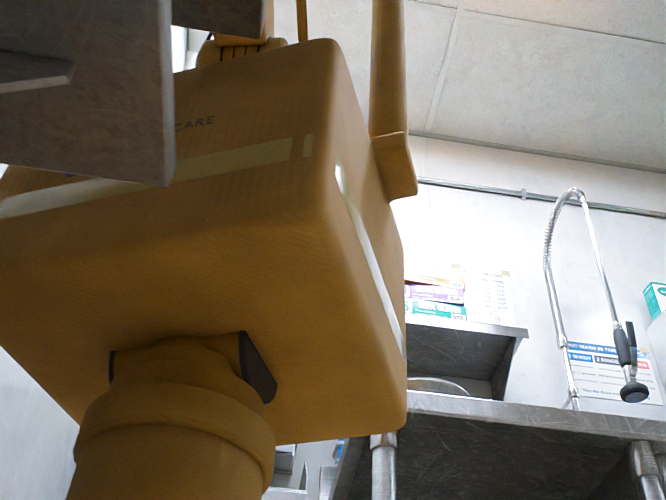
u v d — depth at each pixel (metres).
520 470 1.430
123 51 0.395
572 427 1.270
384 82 0.966
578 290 2.524
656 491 1.220
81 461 0.587
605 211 2.853
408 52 2.730
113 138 0.436
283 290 0.627
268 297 0.634
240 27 0.748
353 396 0.739
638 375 2.299
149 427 0.576
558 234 2.712
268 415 0.769
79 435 0.604
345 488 1.443
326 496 1.825
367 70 2.789
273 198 0.588
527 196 2.819
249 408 0.620
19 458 1.143
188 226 0.594
